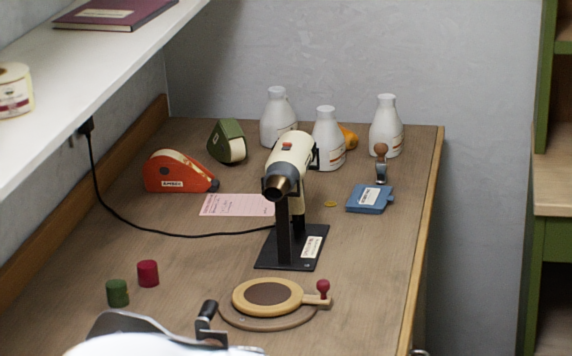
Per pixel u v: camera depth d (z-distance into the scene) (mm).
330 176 2264
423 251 1940
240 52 2594
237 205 2144
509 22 2433
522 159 2602
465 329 2891
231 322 1719
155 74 2584
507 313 2839
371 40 2516
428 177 2244
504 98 2529
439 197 2698
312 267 1885
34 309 1795
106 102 2268
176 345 841
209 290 1833
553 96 2488
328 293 1809
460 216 2715
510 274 2775
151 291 1837
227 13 2548
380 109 2316
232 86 2645
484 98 2539
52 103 1508
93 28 1853
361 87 2583
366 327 1705
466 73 2515
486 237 2732
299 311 1738
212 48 2602
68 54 1727
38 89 1568
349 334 1688
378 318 1729
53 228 1972
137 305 1795
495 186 2653
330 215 2089
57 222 1989
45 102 1513
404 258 1915
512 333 2869
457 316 2874
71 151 2093
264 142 2418
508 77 2501
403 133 2366
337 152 2274
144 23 1872
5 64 1492
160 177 2196
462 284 2818
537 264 2198
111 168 2257
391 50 2520
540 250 2179
